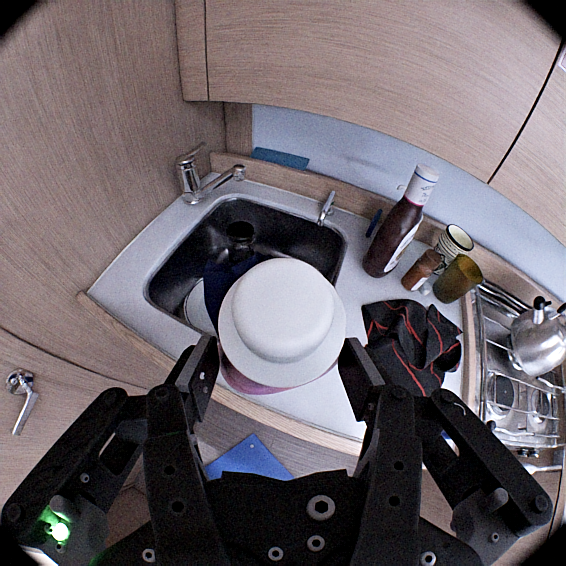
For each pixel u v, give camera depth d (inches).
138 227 17.71
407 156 17.83
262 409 10.60
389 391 2.52
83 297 13.01
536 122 5.62
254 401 11.40
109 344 18.20
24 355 8.58
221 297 22.14
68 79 5.67
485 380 12.07
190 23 8.79
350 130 18.38
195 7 7.60
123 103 10.24
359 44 8.04
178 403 2.25
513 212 15.20
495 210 16.45
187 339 13.18
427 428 2.17
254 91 12.98
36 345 9.83
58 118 6.64
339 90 11.06
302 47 9.33
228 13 7.98
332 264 22.18
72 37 3.95
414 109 9.96
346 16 6.76
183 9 7.71
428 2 4.09
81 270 13.05
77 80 6.22
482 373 13.35
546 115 4.81
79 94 6.95
